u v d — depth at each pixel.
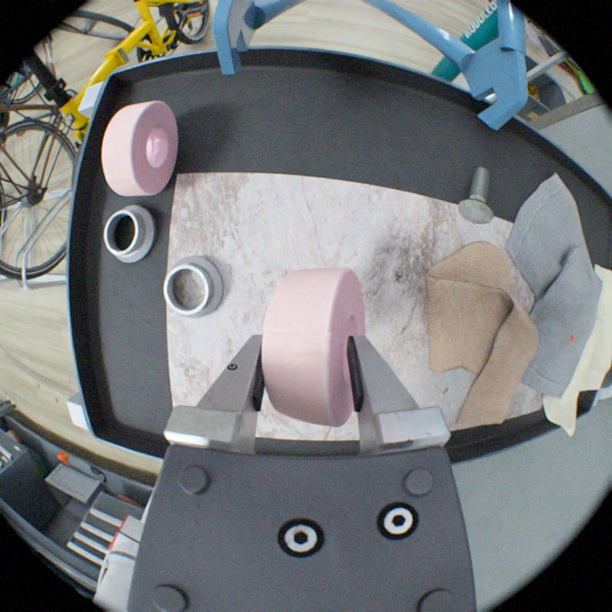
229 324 0.200
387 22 0.845
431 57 0.890
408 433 0.058
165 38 0.603
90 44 0.748
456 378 0.215
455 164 0.186
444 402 0.218
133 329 0.198
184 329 0.199
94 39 0.742
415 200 0.190
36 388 1.102
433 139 0.182
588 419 0.264
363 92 0.174
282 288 0.100
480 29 0.193
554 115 0.319
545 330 0.206
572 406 0.219
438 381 0.214
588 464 0.214
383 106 0.177
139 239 0.173
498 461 0.522
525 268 0.199
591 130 0.217
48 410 1.128
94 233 0.184
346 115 0.178
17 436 0.988
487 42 0.213
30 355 1.066
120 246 0.188
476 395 0.215
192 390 0.207
